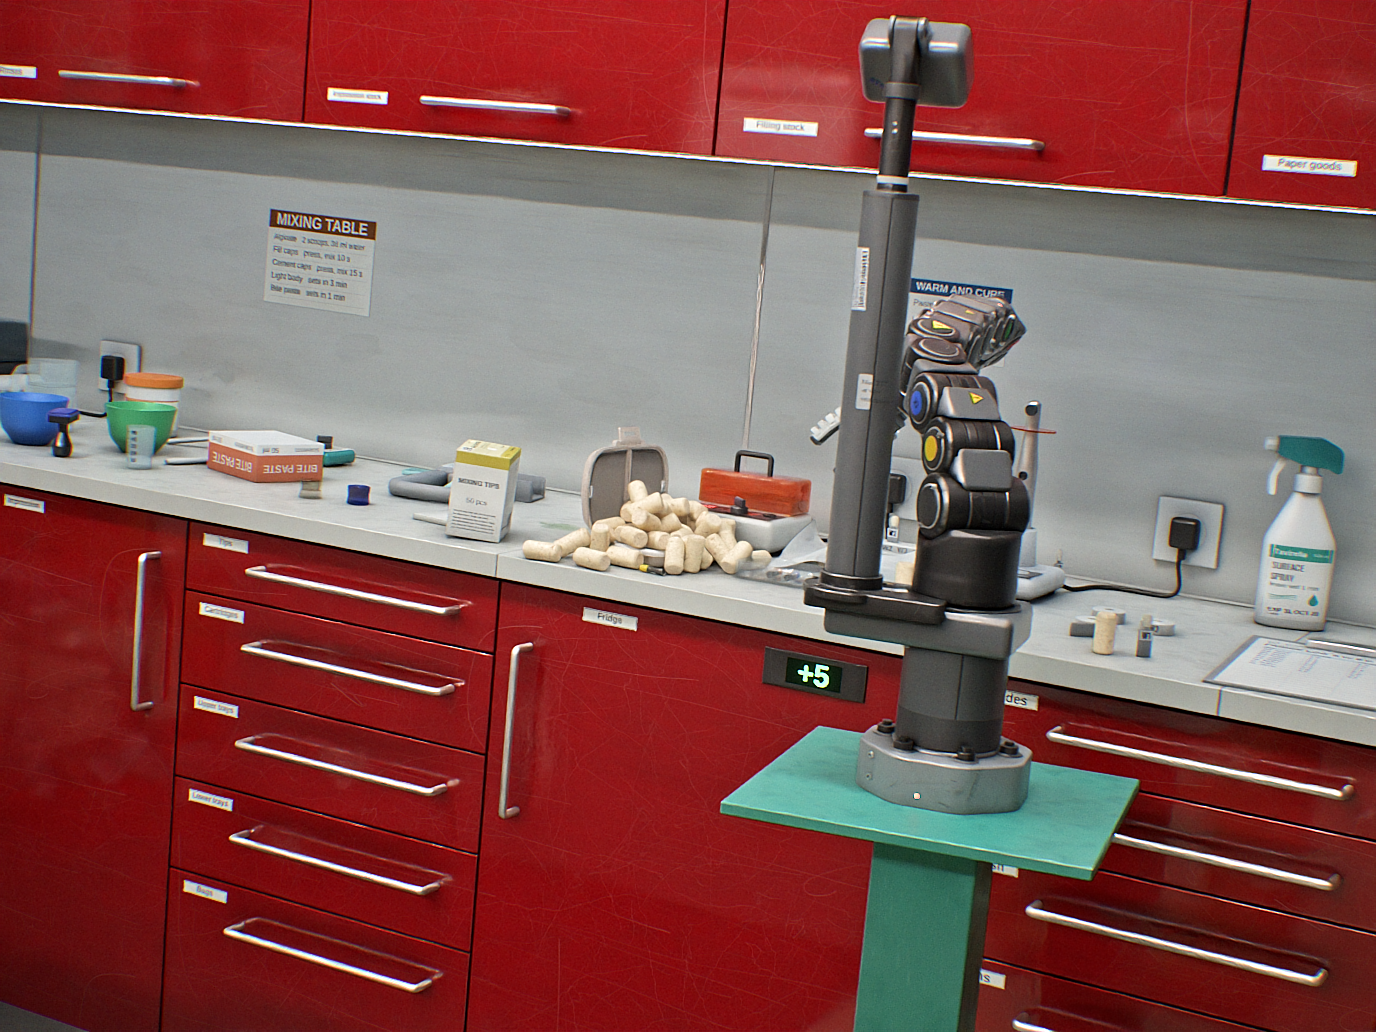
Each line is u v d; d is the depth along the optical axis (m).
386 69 2.905
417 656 2.723
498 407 3.263
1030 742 2.345
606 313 3.159
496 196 3.230
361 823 2.795
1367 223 2.640
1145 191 2.448
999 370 2.881
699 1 2.675
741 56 2.655
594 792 2.616
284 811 2.848
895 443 2.961
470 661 2.685
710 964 2.561
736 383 3.069
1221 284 2.731
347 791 2.795
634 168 3.115
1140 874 2.300
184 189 3.512
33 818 3.066
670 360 3.116
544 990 2.677
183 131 3.502
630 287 3.136
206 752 2.903
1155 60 2.414
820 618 2.438
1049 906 2.352
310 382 3.426
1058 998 2.357
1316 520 2.601
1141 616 2.612
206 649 2.886
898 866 2.023
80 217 3.624
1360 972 2.199
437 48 2.864
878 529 1.991
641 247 3.121
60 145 3.630
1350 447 2.674
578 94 2.768
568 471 3.214
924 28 1.928
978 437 1.997
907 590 2.013
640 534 2.626
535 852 2.665
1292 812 2.217
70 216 3.634
